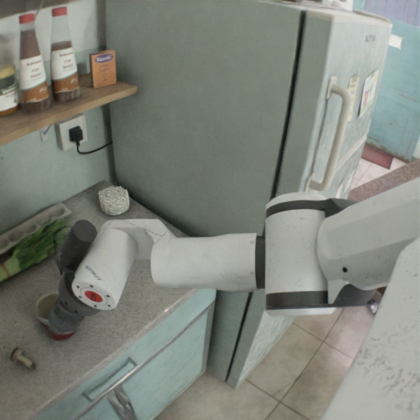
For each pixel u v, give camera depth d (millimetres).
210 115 696
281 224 351
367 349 78
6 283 725
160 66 723
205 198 828
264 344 1181
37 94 613
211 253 393
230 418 1187
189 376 1168
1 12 578
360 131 876
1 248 811
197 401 1249
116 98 732
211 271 389
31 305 686
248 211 749
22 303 686
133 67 785
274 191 693
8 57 656
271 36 518
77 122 880
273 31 511
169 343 852
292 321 1509
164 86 745
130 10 698
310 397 1256
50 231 804
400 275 98
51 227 833
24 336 618
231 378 1219
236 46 573
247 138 660
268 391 1291
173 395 1142
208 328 1036
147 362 801
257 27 526
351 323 1573
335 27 445
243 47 565
